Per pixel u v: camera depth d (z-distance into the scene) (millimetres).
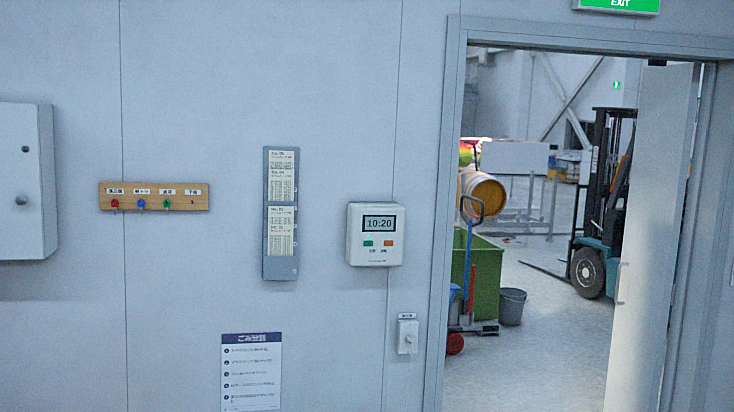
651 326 2795
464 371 4330
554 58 20404
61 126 1900
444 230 2231
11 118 1723
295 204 2078
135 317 2050
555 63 20338
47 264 1960
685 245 2652
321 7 2012
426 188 2201
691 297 2615
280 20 1990
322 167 2103
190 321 2093
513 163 10722
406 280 2244
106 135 1933
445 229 2231
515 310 5286
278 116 2041
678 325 2673
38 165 1759
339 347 2231
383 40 2075
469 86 25240
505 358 4599
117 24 1885
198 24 1937
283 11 1987
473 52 26317
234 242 2081
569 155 18221
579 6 2167
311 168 2096
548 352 4756
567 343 4967
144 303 2049
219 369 2145
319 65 2042
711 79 2500
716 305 2561
